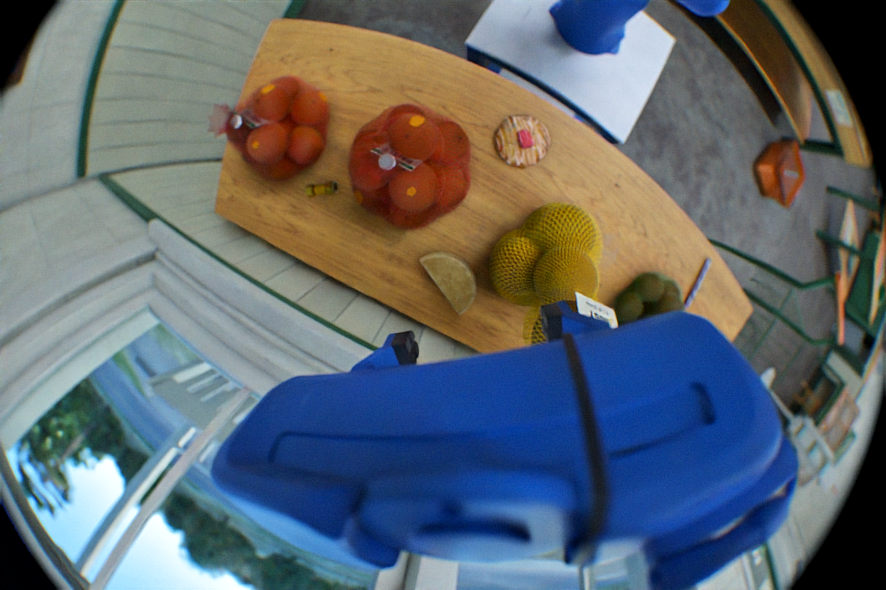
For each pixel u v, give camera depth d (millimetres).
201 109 792
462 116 408
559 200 438
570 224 363
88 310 253
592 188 416
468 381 88
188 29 442
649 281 415
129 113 457
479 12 791
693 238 397
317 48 375
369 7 832
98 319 280
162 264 440
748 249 906
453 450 67
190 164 898
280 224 550
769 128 523
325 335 442
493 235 488
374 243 534
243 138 364
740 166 742
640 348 71
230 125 309
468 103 396
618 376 65
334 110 432
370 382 103
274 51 380
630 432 50
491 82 372
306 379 118
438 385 91
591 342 83
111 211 419
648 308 441
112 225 392
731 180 801
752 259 477
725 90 584
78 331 230
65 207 292
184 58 530
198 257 426
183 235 502
